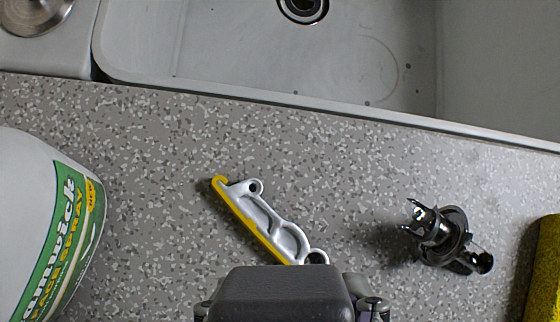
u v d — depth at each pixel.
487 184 0.307
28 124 0.259
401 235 0.289
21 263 0.146
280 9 0.682
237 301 0.066
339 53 0.688
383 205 0.291
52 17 0.306
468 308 0.289
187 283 0.262
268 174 0.281
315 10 0.693
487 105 0.579
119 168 0.266
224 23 0.664
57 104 0.265
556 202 0.317
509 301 0.296
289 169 0.284
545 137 0.461
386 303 0.143
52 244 0.168
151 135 0.272
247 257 0.270
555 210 0.315
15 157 0.143
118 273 0.255
